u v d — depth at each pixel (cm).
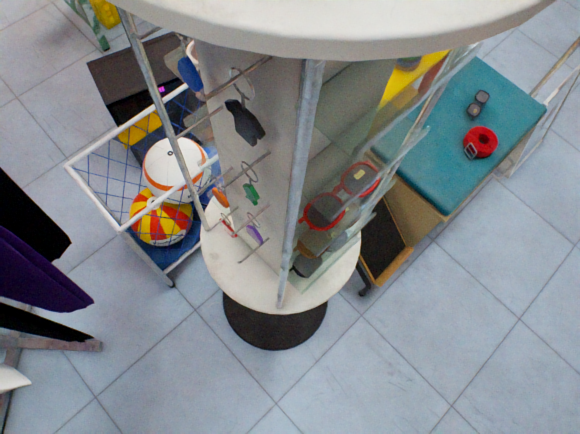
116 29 204.4
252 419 139.0
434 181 128.5
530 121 139.9
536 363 150.8
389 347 150.6
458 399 144.6
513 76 205.6
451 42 18.3
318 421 139.8
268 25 16.9
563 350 153.1
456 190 127.7
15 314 80.5
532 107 142.4
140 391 140.5
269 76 33.2
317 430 138.6
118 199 168.2
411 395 144.5
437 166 130.7
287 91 32.6
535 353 152.2
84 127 180.9
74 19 205.9
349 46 17.4
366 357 148.9
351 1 17.7
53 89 188.2
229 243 88.5
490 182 180.4
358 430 139.2
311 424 139.3
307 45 17.4
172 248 143.7
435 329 154.0
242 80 37.5
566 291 162.4
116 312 150.5
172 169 114.1
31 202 112.6
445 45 18.4
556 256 168.1
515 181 181.3
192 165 116.4
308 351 148.7
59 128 180.1
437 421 141.5
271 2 17.4
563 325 156.9
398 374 147.1
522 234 171.3
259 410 140.2
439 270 163.2
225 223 74.6
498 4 18.2
